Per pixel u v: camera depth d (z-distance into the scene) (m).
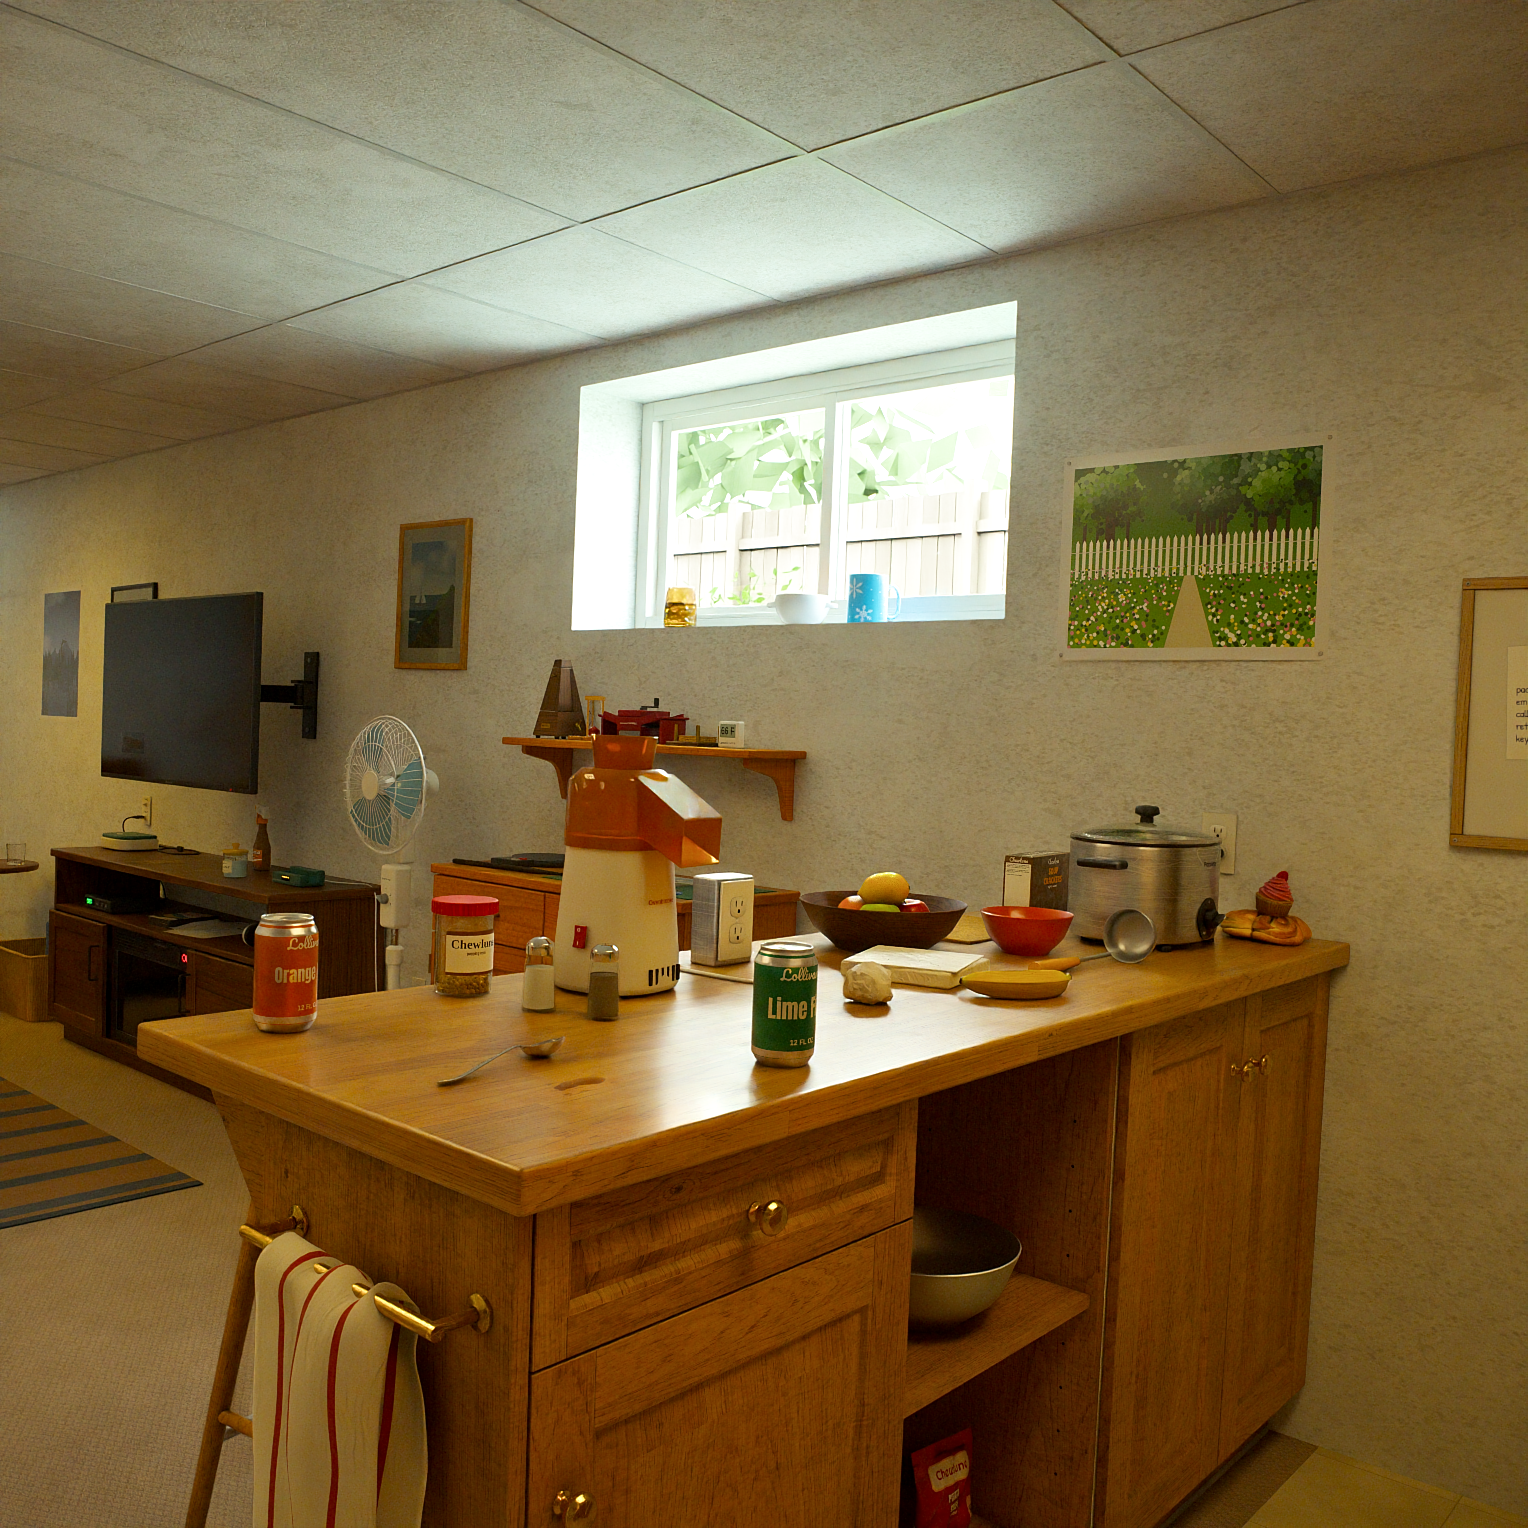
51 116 2.401
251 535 5.066
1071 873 2.393
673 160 2.526
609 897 1.732
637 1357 1.206
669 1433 1.245
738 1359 1.308
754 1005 1.423
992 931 2.212
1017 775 2.948
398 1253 1.200
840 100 2.255
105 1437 2.381
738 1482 1.319
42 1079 4.652
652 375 3.713
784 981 1.401
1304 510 2.546
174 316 3.643
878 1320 1.479
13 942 5.797
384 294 3.400
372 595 4.543
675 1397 1.256
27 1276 3.041
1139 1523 2.011
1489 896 2.338
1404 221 2.427
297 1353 1.145
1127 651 2.778
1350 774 2.492
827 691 3.288
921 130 2.356
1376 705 2.462
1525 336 2.299
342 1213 1.259
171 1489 2.231
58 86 2.281
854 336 3.271
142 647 4.850
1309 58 2.038
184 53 2.157
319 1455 1.131
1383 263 2.452
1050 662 2.897
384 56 2.153
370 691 4.549
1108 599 2.807
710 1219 1.272
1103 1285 1.921
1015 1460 1.996
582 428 3.882
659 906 1.763
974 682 3.020
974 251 2.944
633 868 1.737
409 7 1.998
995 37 2.026
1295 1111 2.405
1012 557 2.957
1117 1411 1.932
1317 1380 2.522
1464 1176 2.360
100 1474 2.263
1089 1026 1.742
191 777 4.606
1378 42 1.978
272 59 2.172
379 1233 1.219
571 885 1.760
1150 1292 1.999
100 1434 2.390
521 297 3.391
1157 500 2.738
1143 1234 1.966
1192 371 2.691
